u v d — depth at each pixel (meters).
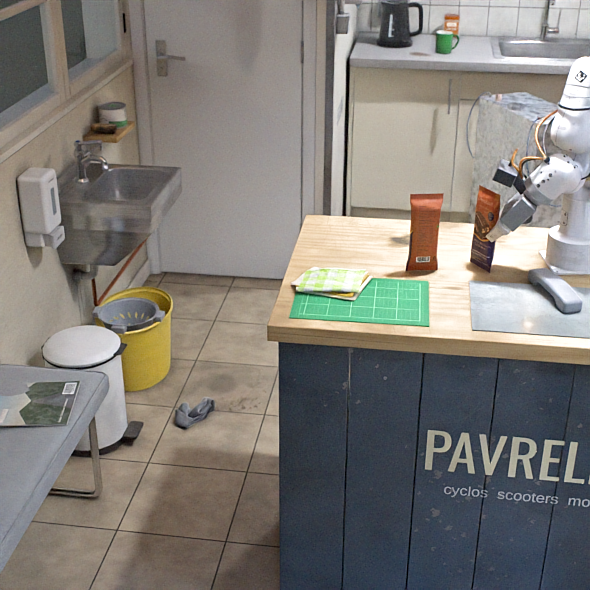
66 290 3.317
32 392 2.603
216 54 3.837
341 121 4.327
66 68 3.245
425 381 1.988
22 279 2.937
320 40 3.734
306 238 2.378
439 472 2.088
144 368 3.383
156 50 3.862
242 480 2.949
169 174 3.322
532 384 1.954
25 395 2.589
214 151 4.027
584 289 2.110
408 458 2.083
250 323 3.889
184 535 2.719
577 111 1.988
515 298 2.069
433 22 4.790
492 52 4.430
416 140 4.483
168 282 4.241
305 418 2.076
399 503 2.143
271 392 3.412
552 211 3.830
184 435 3.169
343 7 3.775
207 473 2.981
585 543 2.116
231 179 4.073
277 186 4.056
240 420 3.250
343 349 1.983
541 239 2.374
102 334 3.022
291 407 2.069
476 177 4.126
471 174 4.517
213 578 2.562
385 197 4.635
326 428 2.080
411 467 2.093
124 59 3.880
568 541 2.120
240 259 4.241
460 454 2.058
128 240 3.124
